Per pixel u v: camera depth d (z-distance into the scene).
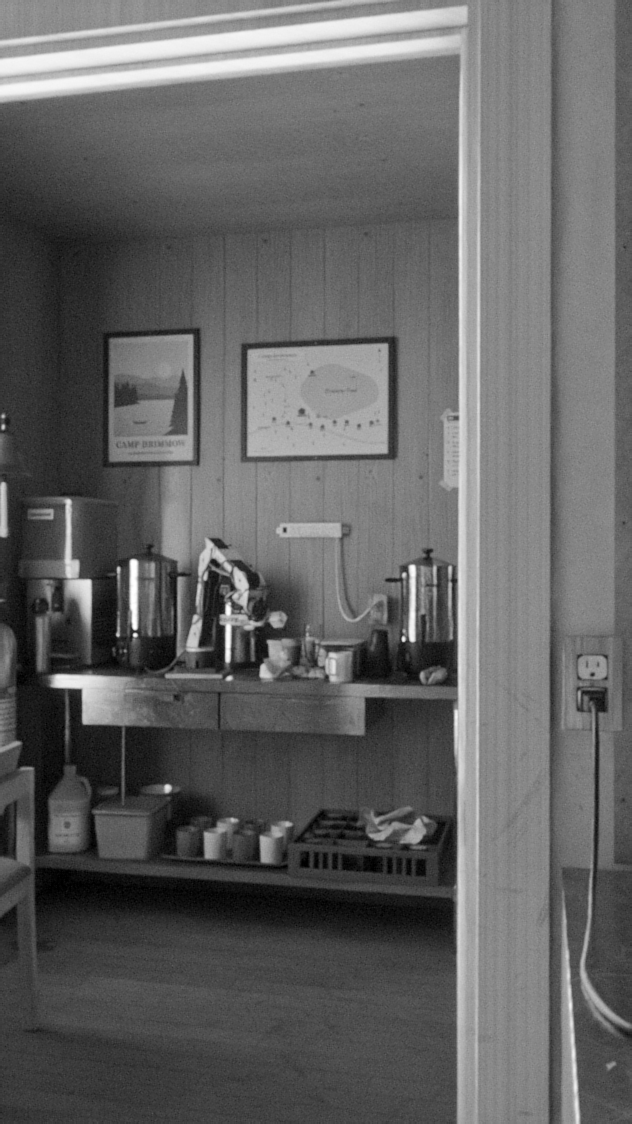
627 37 1.249
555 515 1.269
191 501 4.010
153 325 4.047
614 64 1.255
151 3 1.370
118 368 4.073
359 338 3.849
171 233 3.972
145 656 3.602
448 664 3.435
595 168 1.260
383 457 3.826
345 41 1.378
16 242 3.786
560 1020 1.265
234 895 3.922
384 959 3.293
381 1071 2.568
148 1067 2.584
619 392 1.250
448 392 3.790
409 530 3.820
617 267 1.251
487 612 1.271
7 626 3.414
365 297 3.860
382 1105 2.407
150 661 3.606
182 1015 2.881
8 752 2.698
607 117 1.257
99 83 1.483
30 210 3.717
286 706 3.337
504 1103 1.263
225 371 3.981
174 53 1.418
